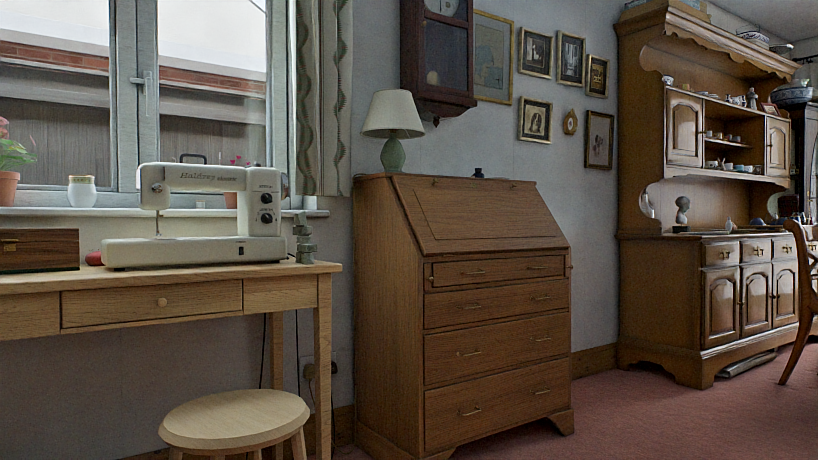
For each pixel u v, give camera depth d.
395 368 1.732
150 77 1.681
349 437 1.973
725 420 2.189
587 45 2.818
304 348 1.881
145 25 1.685
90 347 1.496
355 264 1.951
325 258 1.925
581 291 2.814
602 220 2.916
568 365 2.051
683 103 2.872
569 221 2.747
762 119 3.502
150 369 1.587
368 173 2.028
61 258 1.239
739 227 3.614
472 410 1.751
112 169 1.643
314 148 1.799
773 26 4.060
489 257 1.796
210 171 1.384
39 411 1.428
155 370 1.596
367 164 2.025
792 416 2.231
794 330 3.262
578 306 2.800
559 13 2.680
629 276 2.925
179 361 1.635
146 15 1.687
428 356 1.639
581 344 2.820
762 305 3.026
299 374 1.871
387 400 1.777
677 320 2.702
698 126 2.963
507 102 2.448
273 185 1.466
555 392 2.000
